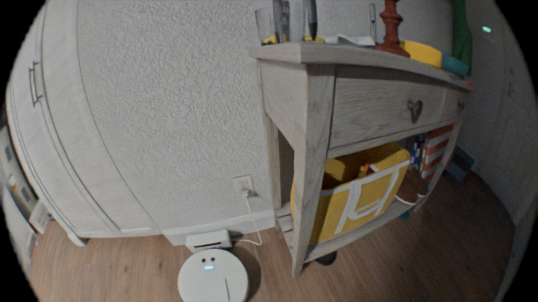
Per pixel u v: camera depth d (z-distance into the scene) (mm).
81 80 266
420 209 778
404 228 712
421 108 219
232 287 537
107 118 369
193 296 490
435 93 254
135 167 491
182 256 713
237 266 617
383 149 604
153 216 632
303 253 452
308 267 658
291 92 238
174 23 308
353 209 444
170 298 514
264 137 541
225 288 528
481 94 616
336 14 391
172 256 706
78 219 514
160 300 492
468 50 379
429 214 727
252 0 329
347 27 421
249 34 385
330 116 213
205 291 511
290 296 554
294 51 150
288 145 618
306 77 177
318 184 283
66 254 455
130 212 603
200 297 486
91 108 326
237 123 522
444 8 346
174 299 514
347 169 655
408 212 770
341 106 212
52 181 344
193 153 534
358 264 624
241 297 503
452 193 785
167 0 260
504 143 408
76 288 295
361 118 232
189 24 324
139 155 474
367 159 663
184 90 420
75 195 447
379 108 231
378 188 456
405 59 173
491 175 612
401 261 568
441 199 782
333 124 225
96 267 514
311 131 219
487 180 669
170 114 443
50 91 195
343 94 203
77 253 523
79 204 478
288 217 675
